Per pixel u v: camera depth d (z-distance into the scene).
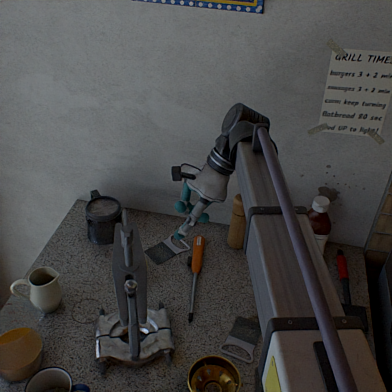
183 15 1.045
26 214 1.543
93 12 1.084
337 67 1.041
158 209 1.408
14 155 1.399
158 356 1.013
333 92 1.077
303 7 0.982
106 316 1.065
